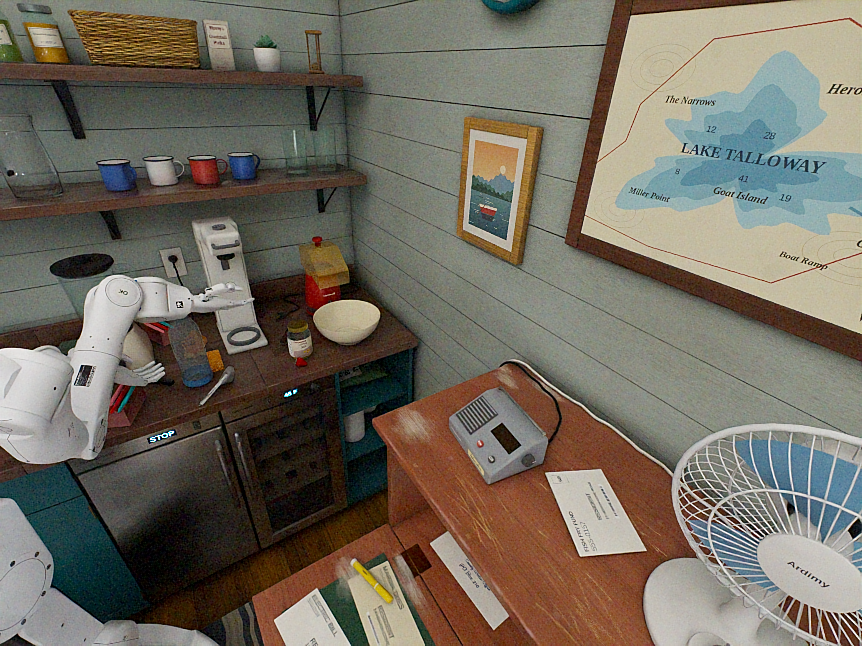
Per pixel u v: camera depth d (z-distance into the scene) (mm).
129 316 904
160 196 1270
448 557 1050
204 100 1442
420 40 1187
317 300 1696
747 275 640
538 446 791
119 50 1112
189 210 1567
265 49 1323
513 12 867
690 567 645
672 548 691
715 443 767
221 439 1370
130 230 1494
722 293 672
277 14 1445
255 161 1614
